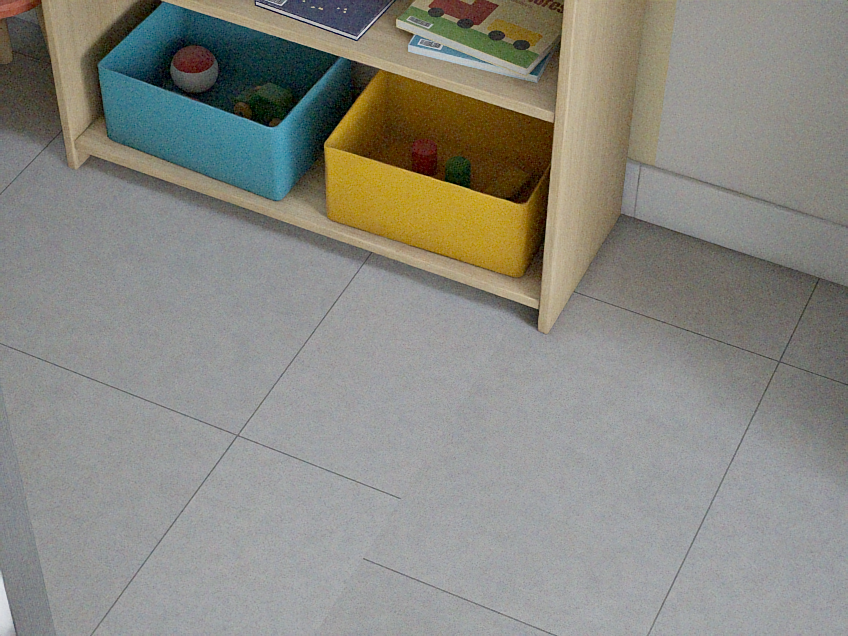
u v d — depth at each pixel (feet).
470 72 8.472
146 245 9.652
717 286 9.488
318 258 9.599
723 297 9.433
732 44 8.871
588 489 8.551
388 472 8.608
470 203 9.000
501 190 9.563
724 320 9.320
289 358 9.104
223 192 9.652
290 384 8.985
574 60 8.059
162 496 8.495
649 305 9.387
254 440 8.735
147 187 9.966
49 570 8.197
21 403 8.880
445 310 9.346
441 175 9.738
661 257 9.633
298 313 9.320
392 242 9.402
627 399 8.942
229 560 8.246
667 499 8.516
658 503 8.499
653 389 8.989
